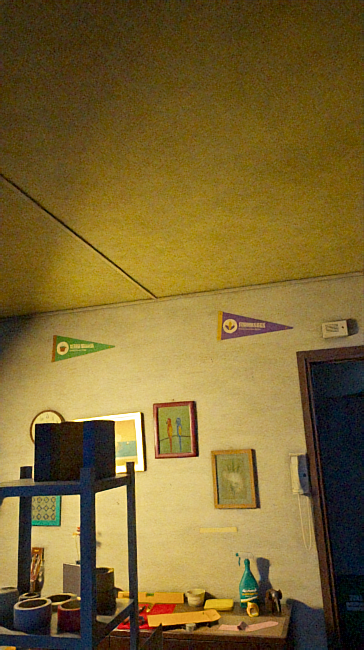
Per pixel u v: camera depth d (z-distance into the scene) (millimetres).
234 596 2747
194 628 2356
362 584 4220
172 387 3097
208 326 3119
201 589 2779
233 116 1457
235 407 2966
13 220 2043
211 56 1224
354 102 1424
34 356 3409
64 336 3379
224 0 1070
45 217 2031
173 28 1135
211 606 2623
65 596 1515
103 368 3251
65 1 1051
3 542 3181
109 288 3000
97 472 1444
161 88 1326
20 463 3267
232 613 2558
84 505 1282
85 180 1765
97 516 3052
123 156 1630
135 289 3047
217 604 2660
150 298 3255
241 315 3076
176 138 1548
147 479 3017
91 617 1217
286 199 1988
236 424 2943
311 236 2375
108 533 3011
